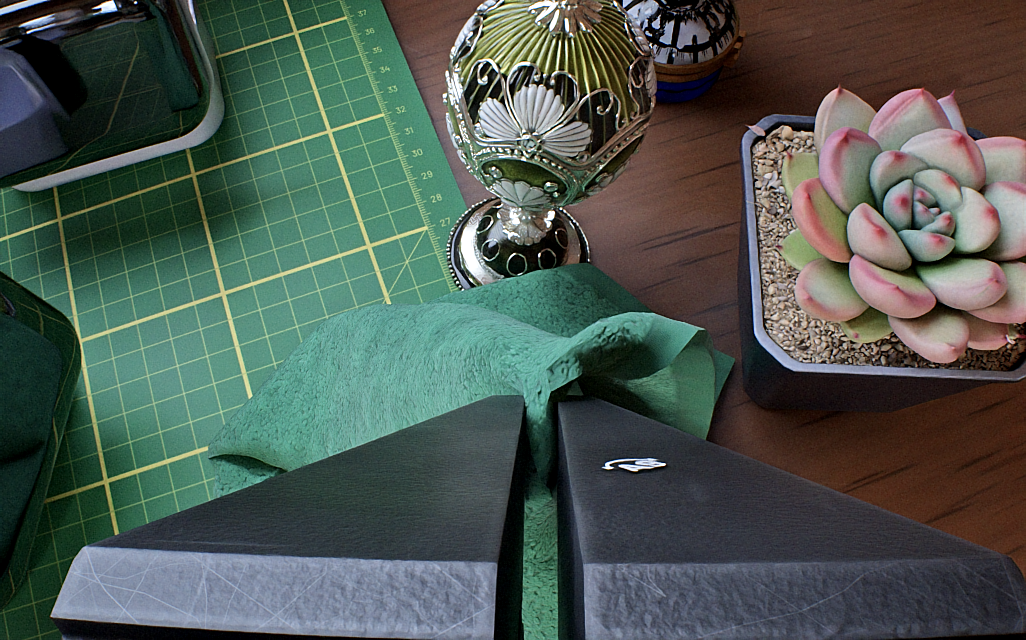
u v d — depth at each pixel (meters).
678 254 0.298
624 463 0.081
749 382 0.261
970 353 0.215
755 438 0.271
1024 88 0.323
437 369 0.172
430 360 0.177
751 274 0.223
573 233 0.295
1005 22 0.336
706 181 0.309
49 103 0.257
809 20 0.338
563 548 0.094
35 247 0.304
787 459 0.268
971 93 0.322
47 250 0.303
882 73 0.327
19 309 0.225
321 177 0.311
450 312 0.200
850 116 0.221
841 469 0.266
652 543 0.054
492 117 0.204
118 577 0.050
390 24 0.338
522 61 0.197
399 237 0.300
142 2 0.242
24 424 0.226
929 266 0.203
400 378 0.197
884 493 0.263
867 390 0.237
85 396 0.280
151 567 0.051
